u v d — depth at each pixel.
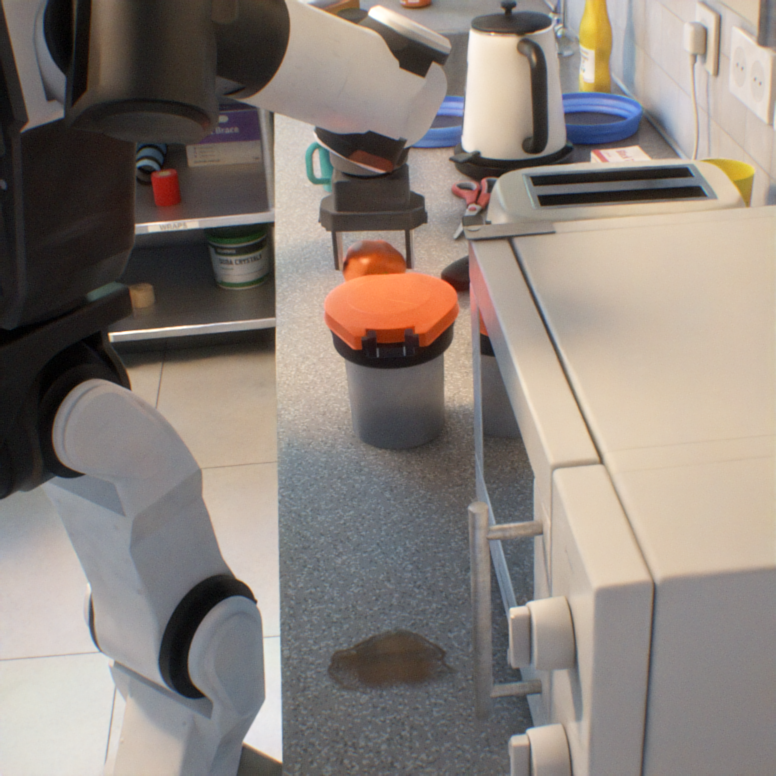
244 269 3.305
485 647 0.806
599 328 0.852
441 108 2.144
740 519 0.656
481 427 1.056
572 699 0.710
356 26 1.028
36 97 0.935
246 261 3.295
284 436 1.276
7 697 2.228
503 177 1.337
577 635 0.677
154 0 0.854
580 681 0.679
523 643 0.698
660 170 1.337
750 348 0.816
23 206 0.981
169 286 3.383
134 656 1.381
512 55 1.784
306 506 1.167
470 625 1.009
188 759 1.442
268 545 2.587
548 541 0.748
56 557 2.590
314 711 0.934
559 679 0.752
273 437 2.952
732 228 0.987
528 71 1.795
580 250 0.966
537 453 0.761
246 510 2.701
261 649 1.438
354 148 1.061
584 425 0.751
